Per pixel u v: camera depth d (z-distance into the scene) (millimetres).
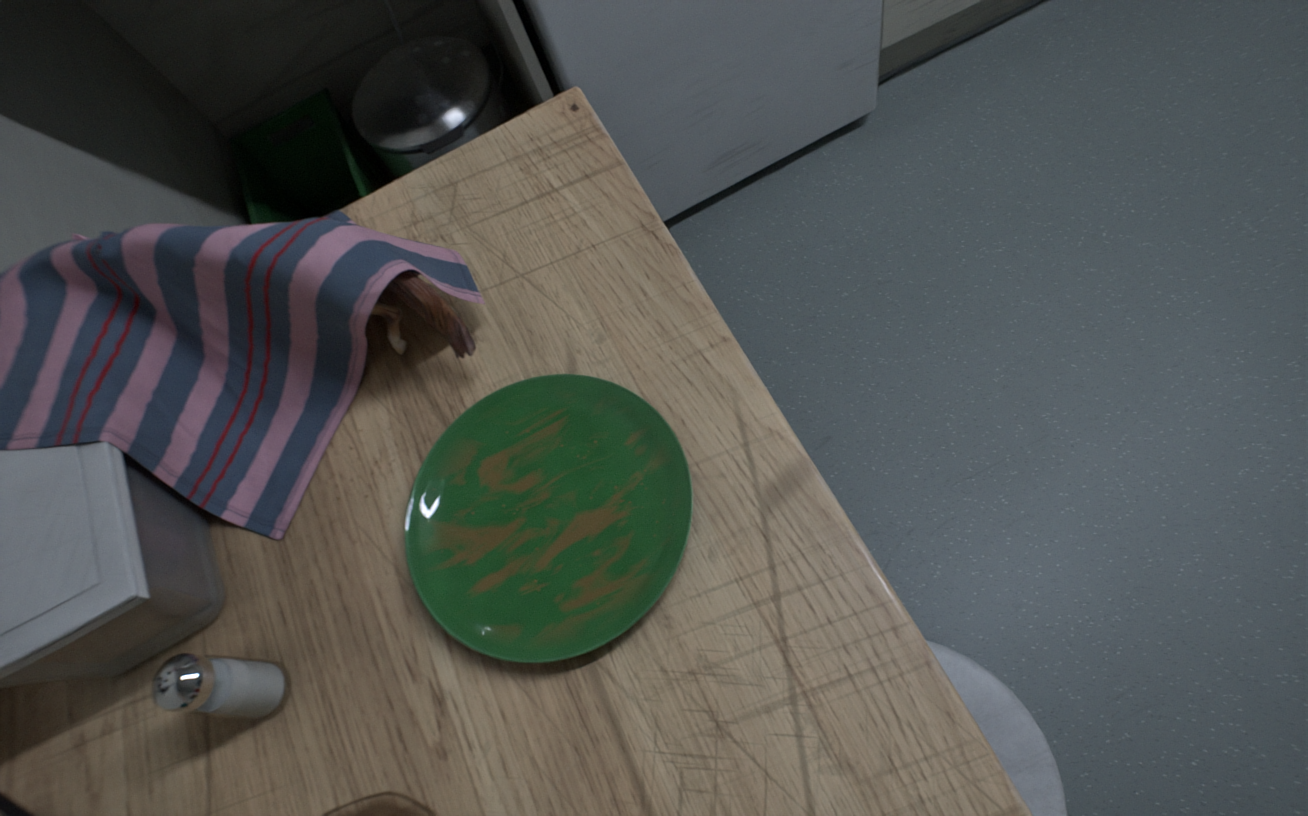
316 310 514
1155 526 1130
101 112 1137
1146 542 1124
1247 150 1330
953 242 1375
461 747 474
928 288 1350
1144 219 1319
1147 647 1072
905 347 1317
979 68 1511
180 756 507
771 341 1372
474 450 539
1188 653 1058
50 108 1026
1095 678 1070
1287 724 1010
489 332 589
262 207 1441
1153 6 1485
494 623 487
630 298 575
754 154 1419
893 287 1365
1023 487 1190
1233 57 1406
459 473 535
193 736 511
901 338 1324
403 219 650
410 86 1241
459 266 566
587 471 521
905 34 1373
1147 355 1229
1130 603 1098
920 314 1335
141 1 1328
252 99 1537
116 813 501
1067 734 1051
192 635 540
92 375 505
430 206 650
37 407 501
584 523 507
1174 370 1211
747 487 500
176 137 1337
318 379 588
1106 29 1487
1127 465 1171
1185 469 1151
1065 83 1458
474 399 568
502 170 649
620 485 512
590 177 627
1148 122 1390
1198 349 1215
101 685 539
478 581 504
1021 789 658
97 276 527
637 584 478
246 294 520
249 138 1488
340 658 512
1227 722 1020
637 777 447
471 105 1235
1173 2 1478
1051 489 1180
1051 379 1245
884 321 1343
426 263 533
